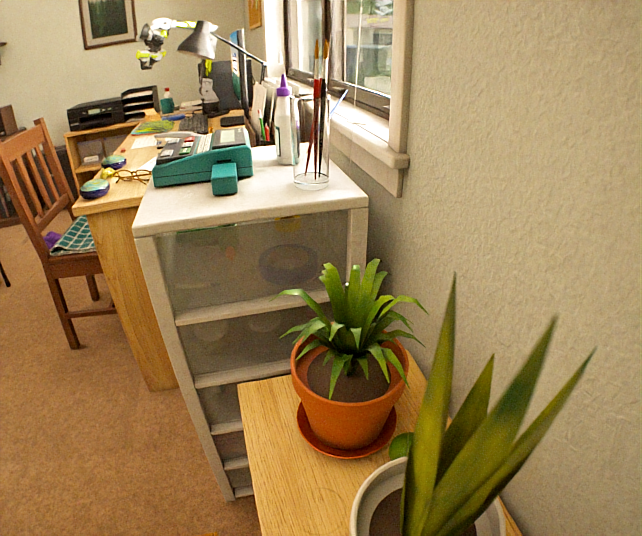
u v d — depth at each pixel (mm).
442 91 479
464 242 495
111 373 1395
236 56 1447
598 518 289
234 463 904
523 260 387
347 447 499
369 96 947
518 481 419
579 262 311
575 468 325
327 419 456
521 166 367
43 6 2235
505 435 161
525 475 405
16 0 2137
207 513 950
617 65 232
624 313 267
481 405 258
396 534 309
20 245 2338
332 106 1016
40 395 1267
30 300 1792
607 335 286
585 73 264
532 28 306
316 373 502
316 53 524
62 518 878
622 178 253
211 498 991
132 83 2757
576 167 297
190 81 2884
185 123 1687
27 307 1739
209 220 565
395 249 719
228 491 953
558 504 347
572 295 324
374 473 338
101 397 1289
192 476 1049
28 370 1371
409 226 648
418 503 242
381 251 788
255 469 487
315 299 691
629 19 210
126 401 1282
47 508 895
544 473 372
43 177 2641
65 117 2717
